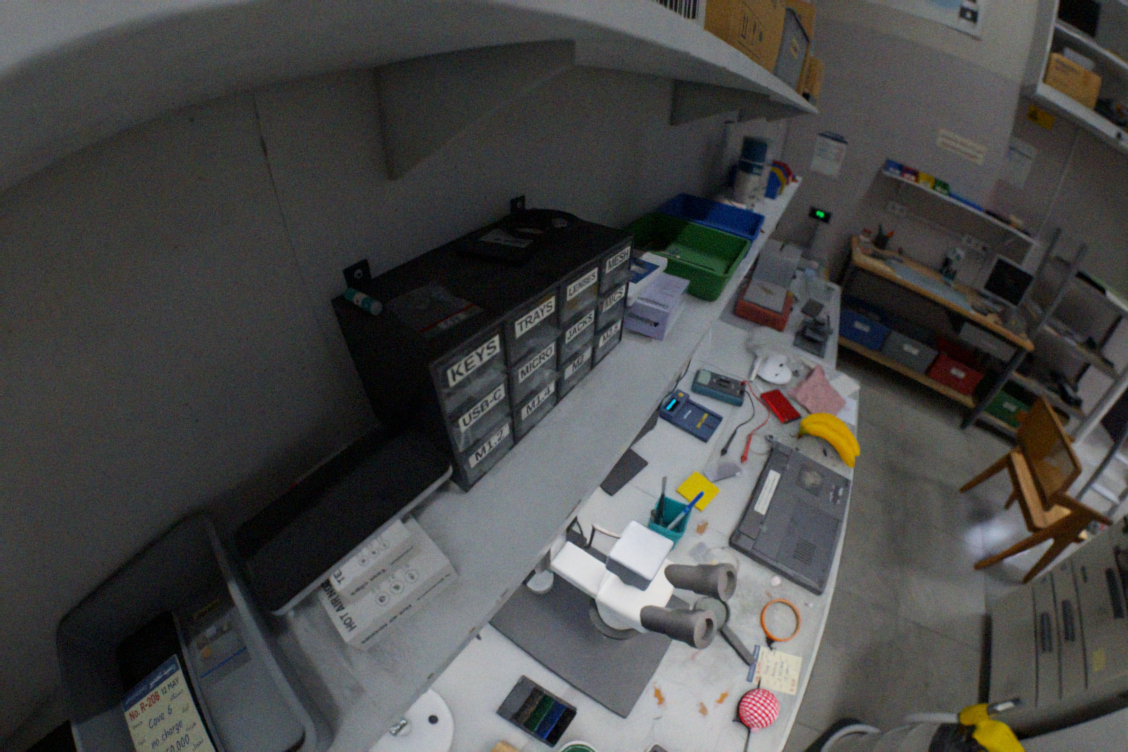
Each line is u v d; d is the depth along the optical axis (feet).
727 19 0.720
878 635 3.601
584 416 1.275
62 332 0.368
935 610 3.665
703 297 1.872
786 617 1.968
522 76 0.556
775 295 4.561
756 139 2.863
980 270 5.979
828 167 7.261
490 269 1.053
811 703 3.119
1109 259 3.503
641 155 2.045
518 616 1.984
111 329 0.462
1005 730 1.024
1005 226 4.833
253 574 0.577
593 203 1.842
